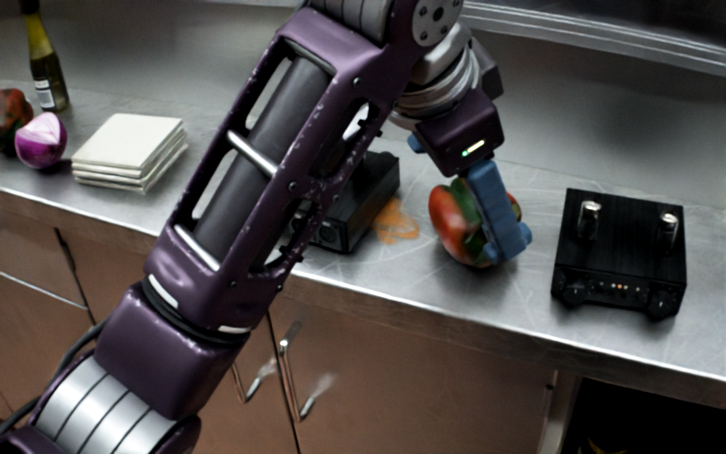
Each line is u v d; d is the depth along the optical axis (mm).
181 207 399
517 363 663
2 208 857
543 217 724
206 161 393
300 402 858
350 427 848
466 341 643
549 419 725
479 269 671
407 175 792
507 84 743
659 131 698
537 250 686
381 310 663
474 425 748
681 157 703
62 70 1014
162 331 387
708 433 955
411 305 645
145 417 389
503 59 727
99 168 793
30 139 808
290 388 772
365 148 400
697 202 725
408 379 744
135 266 830
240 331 405
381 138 852
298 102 374
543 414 683
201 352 386
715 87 640
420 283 662
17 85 1063
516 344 619
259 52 849
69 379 387
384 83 377
